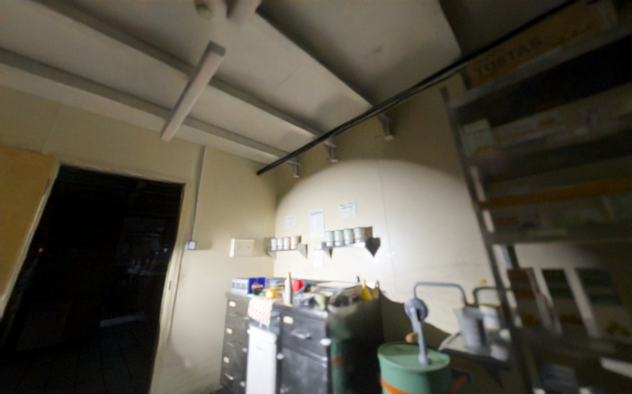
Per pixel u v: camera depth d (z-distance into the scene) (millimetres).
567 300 816
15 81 1539
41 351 3228
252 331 1742
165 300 1887
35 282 3530
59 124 1713
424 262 1489
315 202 2395
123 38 1208
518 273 861
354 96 1587
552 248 1087
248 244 2446
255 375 1607
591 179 1044
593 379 927
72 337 3638
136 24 1195
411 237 1586
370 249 1756
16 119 1568
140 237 8059
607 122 762
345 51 1391
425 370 1053
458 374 1220
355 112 1989
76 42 1281
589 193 741
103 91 1578
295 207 2629
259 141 2432
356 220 1959
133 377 2419
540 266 1103
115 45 1160
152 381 1690
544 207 1136
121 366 2685
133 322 4626
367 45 1356
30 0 951
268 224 2783
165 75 1529
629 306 902
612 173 1003
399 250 1628
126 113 1906
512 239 873
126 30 1224
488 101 1113
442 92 1195
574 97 1104
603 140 826
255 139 2388
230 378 1796
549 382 802
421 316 1179
